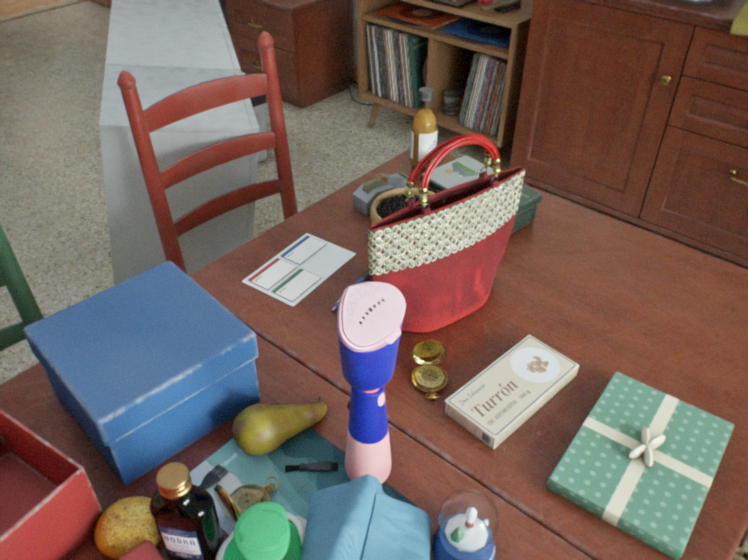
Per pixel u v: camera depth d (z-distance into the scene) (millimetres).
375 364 653
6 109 3428
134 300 880
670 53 2099
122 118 1502
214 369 807
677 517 747
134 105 1320
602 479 786
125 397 749
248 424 800
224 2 3723
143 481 807
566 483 782
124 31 1962
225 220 1688
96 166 2960
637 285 1100
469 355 974
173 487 640
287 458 833
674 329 1017
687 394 915
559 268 1136
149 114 1361
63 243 2502
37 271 2368
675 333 1010
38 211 2674
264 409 817
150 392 755
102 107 1533
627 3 2095
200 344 815
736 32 1907
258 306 1060
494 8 2554
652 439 814
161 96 1629
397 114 3372
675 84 2134
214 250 1734
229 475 814
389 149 3080
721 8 2003
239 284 1103
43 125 3281
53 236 2537
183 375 777
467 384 901
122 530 720
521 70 2613
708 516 770
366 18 2900
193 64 1830
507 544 743
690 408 870
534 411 886
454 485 803
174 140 1527
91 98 3532
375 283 667
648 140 2281
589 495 769
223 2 3723
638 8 2088
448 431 866
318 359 968
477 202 943
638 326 1022
